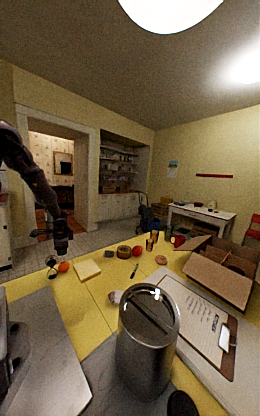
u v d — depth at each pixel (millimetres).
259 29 1044
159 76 1614
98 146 2584
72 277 666
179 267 812
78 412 286
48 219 2321
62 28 1161
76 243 2325
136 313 353
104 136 3053
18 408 285
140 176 3922
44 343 394
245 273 626
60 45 1322
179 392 269
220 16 984
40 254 1946
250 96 1834
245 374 362
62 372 341
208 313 518
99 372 356
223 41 1155
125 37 1192
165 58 1366
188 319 489
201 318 497
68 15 1060
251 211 2161
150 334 308
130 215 3826
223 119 2353
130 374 307
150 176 3773
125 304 376
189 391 337
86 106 2281
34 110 1830
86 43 1278
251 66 1300
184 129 2909
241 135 2182
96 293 589
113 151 3556
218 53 1265
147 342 279
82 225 3039
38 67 1636
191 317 497
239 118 2185
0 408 262
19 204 1966
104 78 1728
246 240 2239
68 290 592
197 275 605
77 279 656
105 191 3085
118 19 1058
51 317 465
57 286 608
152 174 3710
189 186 2923
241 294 502
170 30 514
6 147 261
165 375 307
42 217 3414
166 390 335
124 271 739
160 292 408
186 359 385
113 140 3345
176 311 350
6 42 1339
